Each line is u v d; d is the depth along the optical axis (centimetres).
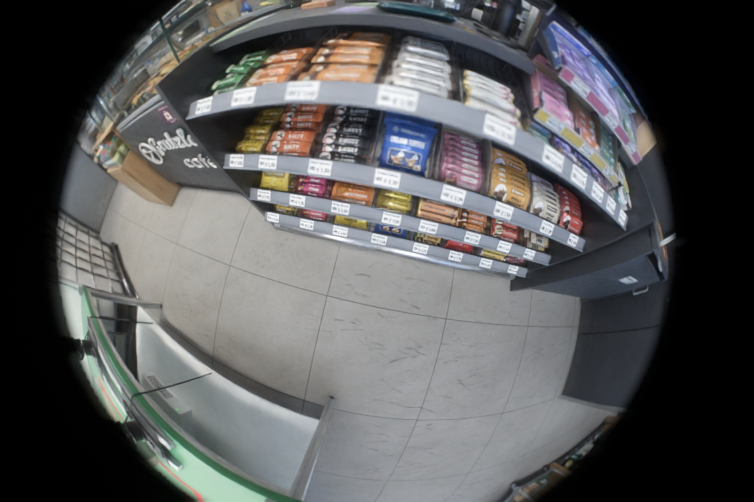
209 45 21.8
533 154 26.7
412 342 92.7
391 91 26.8
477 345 91.3
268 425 58.4
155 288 94.6
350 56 30.1
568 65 10.6
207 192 115.8
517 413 74.6
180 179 96.1
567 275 56.1
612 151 20.5
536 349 87.9
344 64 32.2
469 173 50.2
